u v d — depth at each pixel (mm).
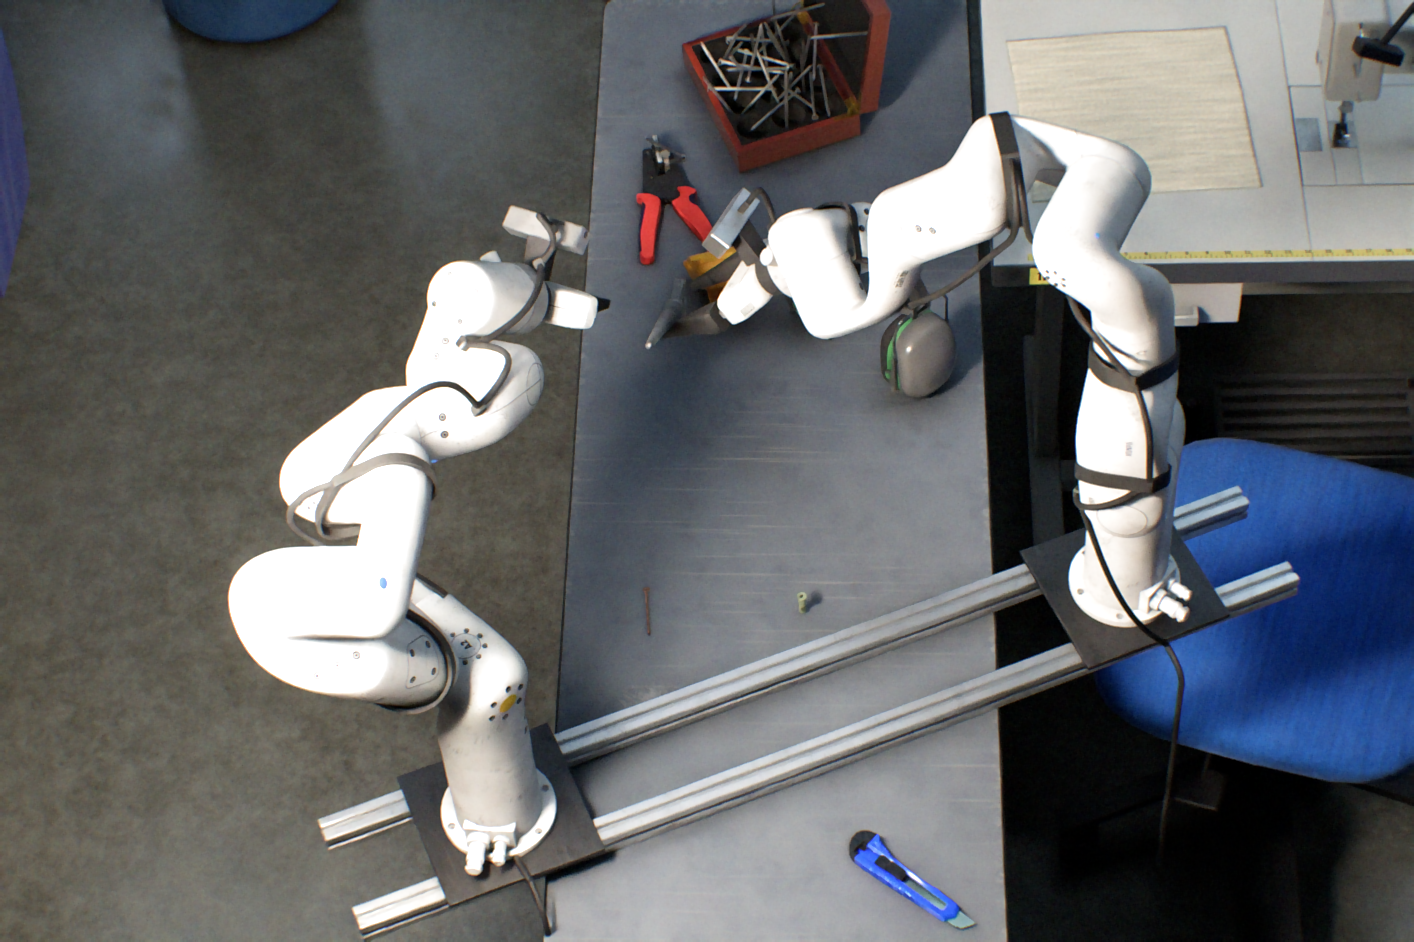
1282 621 3766
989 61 3986
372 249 4864
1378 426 4545
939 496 3564
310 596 2763
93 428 4656
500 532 4495
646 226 3835
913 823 3286
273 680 4345
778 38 4022
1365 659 3725
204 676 4355
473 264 3031
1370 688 3696
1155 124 3899
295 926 4089
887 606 3469
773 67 3950
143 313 4801
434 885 3228
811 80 3944
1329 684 3704
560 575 4440
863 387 3673
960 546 3517
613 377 3701
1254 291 4328
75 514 4552
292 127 5047
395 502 2778
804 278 3219
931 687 3396
